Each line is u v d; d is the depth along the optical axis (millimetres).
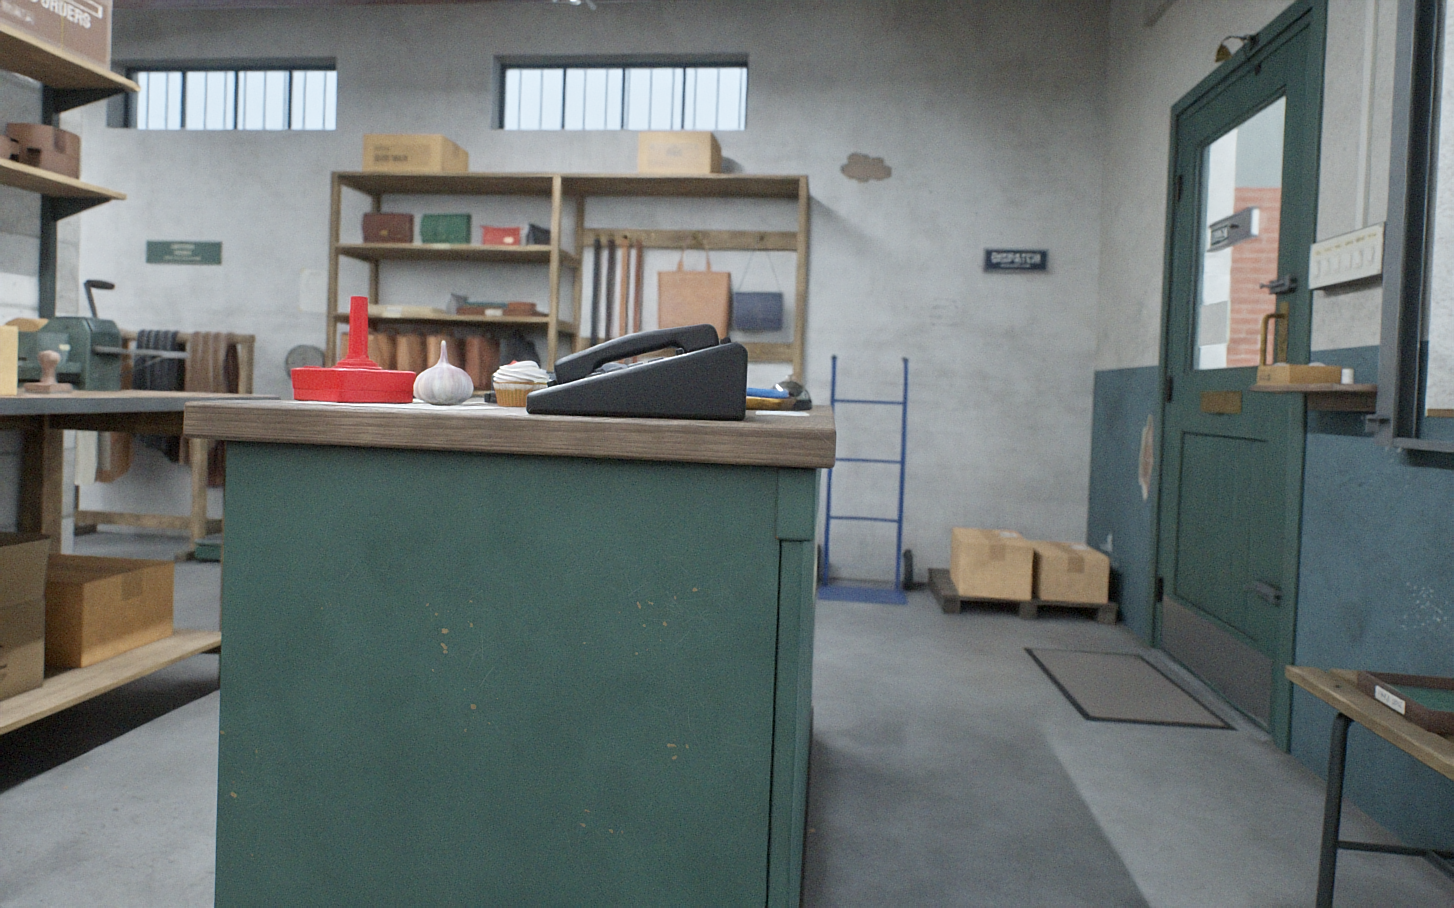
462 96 4529
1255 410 2576
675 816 738
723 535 729
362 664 770
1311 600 2238
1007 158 4201
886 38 4262
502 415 733
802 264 3911
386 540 766
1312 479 2256
